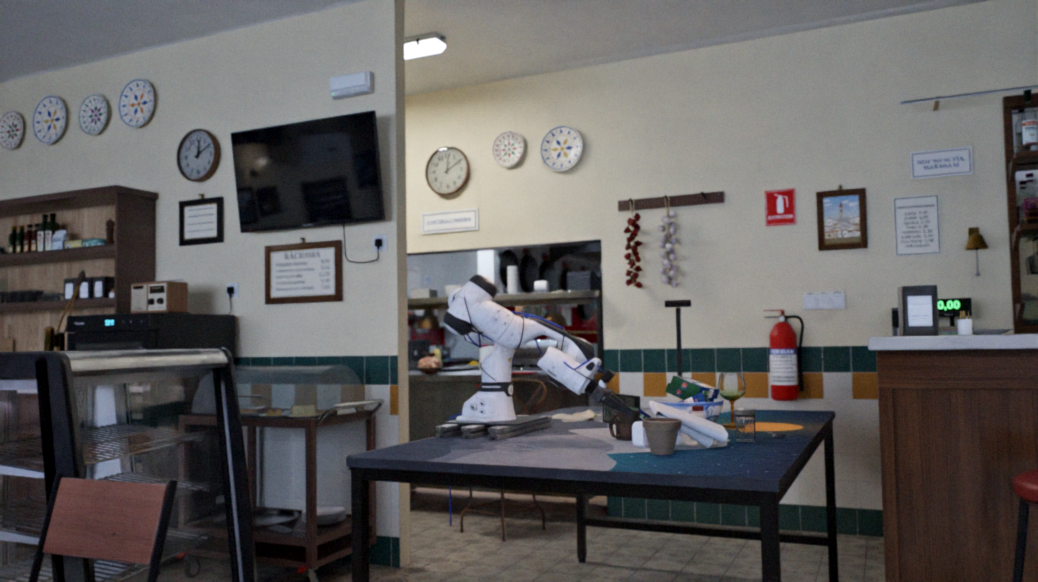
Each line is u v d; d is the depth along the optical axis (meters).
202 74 4.666
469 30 4.657
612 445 2.564
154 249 4.748
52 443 2.238
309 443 3.580
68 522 1.744
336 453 4.175
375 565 4.049
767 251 4.741
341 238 4.219
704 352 4.865
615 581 3.708
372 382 4.102
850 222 4.546
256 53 4.506
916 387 2.461
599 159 5.190
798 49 4.715
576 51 5.026
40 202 4.790
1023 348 2.229
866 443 4.481
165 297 4.198
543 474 2.140
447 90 5.671
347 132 4.041
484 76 5.466
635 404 3.031
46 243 4.951
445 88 5.658
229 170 4.553
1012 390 2.370
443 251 5.659
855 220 4.536
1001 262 4.253
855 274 4.541
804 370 4.629
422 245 5.705
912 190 4.440
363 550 2.392
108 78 4.984
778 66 4.757
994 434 2.385
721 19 4.563
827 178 4.622
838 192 4.568
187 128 4.697
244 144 4.310
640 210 5.065
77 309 4.988
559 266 8.470
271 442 4.351
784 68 4.743
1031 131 4.087
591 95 5.230
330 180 4.111
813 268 4.633
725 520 4.776
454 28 4.624
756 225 4.773
